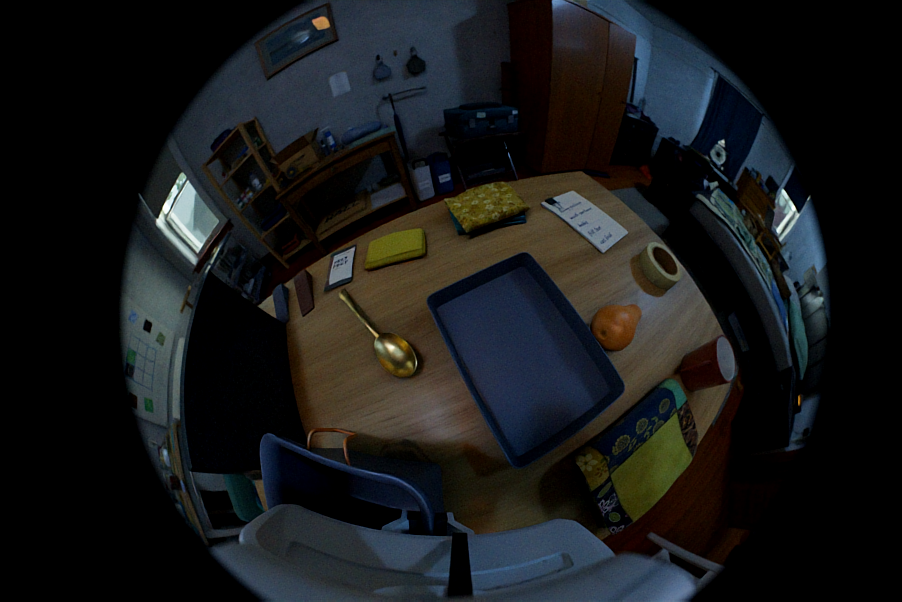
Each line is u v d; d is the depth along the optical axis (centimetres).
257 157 57.4
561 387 25.2
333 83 59.8
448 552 5.9
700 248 97.8
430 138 147.7
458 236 38.8
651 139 155.6
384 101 97.2
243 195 71.5
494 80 107.3
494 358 27.8
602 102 97.7
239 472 7.9
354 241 41.8
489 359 27.8
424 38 52.6
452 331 29.9
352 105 86.9
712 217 74.9
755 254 49.3
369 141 91.0
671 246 128.6
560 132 128.4
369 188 154.0
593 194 44.3
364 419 25.2
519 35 54.0
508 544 6.7
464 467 22.0
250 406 15.3
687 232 105.3
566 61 61.7
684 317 27.5
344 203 149.9
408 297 33.5
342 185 146.7
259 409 16.8
